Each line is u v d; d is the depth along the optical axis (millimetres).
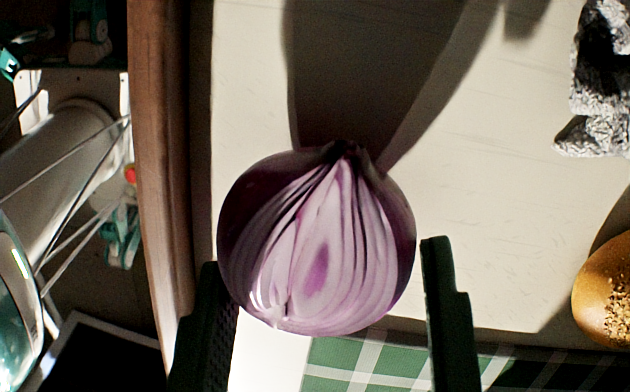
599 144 173
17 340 474
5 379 478
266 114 197
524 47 170
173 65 174
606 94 152
